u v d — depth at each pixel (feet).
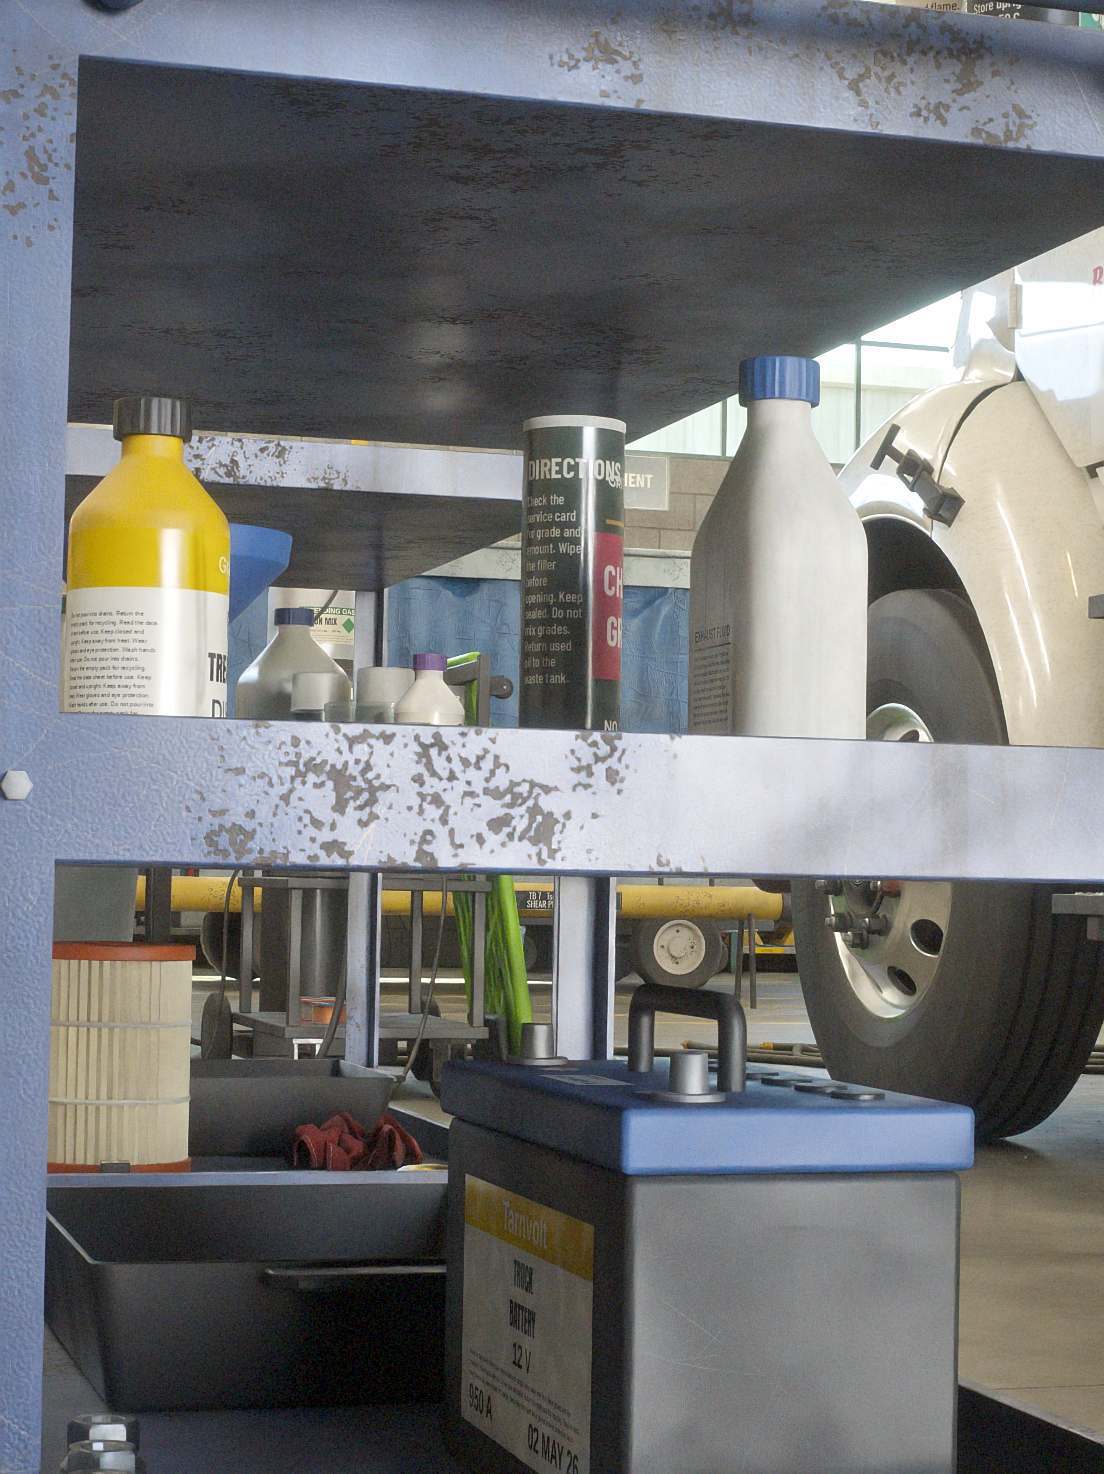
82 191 4.444
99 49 3.714
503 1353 4.682
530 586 4.877
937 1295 4.219
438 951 18.939
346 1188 6.757
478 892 19.574
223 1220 6.659
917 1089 16.831
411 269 4.980
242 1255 6.655
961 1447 4.832
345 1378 5.459
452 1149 5.052
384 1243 6.757
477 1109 4.846
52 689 3.642
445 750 3.808
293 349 5.760
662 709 39.056
